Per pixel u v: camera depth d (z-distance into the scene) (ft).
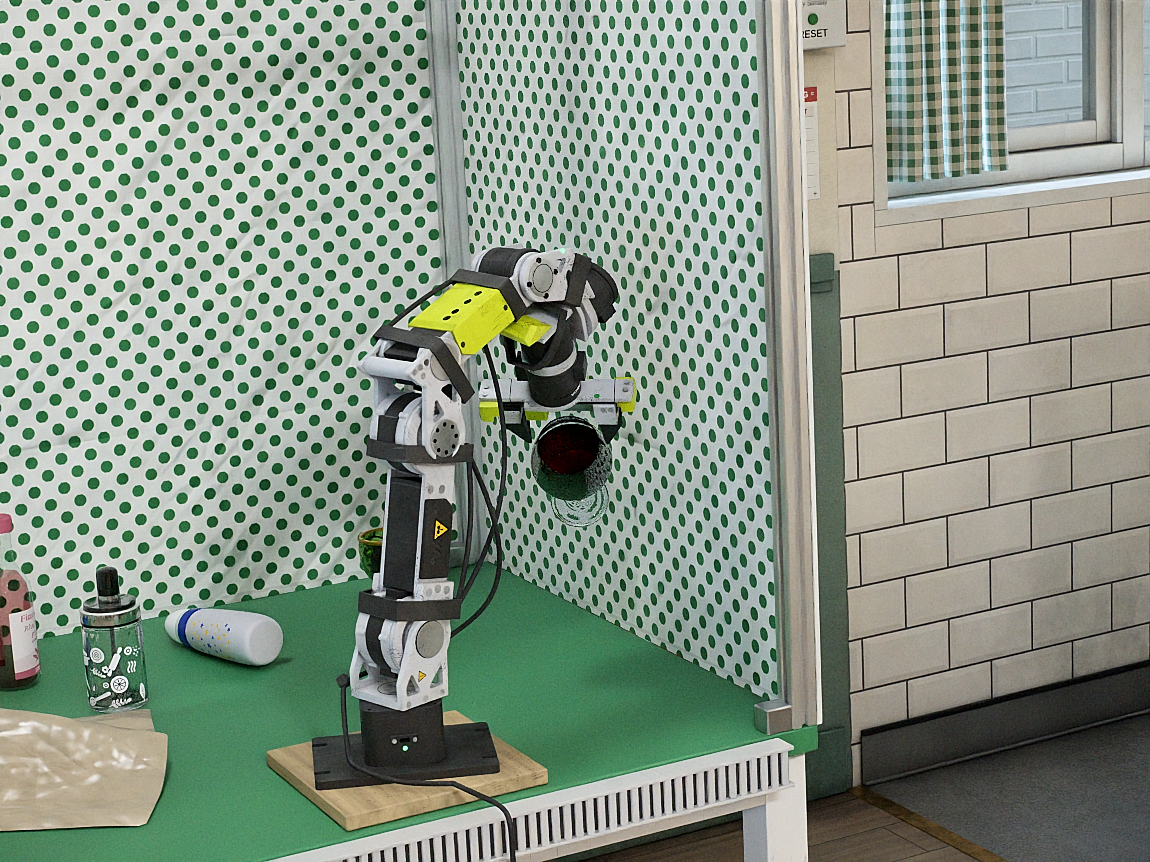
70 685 8.673
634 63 8.316
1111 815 13.842
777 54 7.338
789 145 7.427
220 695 8.470
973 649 14.767
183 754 7.874
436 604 7.403
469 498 7.468
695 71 7.948
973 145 14.268
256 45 9.299
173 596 9.519
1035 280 14.517
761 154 7.469
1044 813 13.924
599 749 7.720
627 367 8.692
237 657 8.722
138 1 9.044
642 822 7.454
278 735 8.014
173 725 8.171
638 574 8.851
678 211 8.188
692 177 8.068
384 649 7.376
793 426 7.628
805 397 7.605
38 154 8.958
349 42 9.484
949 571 14.576
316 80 9.443
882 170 13.820
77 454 9.228
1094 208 14.647
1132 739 15.070
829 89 13.551
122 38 9.038
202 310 9.375
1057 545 14.970
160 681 8.666
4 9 8.806
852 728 14.409
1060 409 14.786
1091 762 14.706
